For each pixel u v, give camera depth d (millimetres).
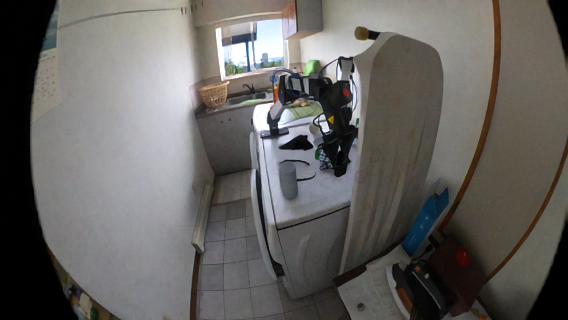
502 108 220
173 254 778
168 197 947
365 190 464
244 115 2036
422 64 383
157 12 771
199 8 1611
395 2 622
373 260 521
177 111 1312
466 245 357
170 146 1118
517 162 161
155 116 910
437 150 589
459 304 181
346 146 561
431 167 632
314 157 802
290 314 813
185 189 1271
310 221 534
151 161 806
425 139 491
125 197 470
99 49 248
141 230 534
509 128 196
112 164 407
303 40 2256
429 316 212
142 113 737
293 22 1544
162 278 547
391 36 319
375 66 335
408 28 607
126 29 444
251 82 2447
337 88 475
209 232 1414
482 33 240
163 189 901
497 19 144
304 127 1119
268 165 767
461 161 452
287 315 806
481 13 208
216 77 2229
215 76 2217
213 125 1943
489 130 289
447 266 309
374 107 372
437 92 449
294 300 911
